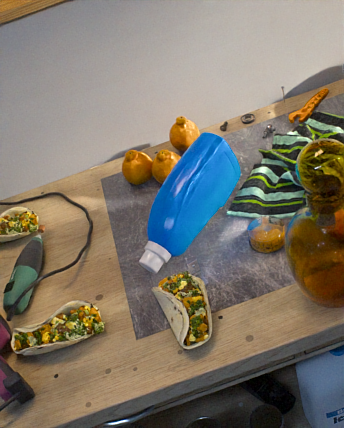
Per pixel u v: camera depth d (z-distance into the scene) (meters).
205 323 0.861
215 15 1.188
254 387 1.535
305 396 1.326
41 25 1.121
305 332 0.838
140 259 0.982
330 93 1.301
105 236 1.127
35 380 0.903
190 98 1.295
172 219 0.959
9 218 1.185
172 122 1.323
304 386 1.288
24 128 1.248
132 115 1.288
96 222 1.168
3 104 1.203
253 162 1.180
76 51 1.169
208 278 0.969
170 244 0.972
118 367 0.880
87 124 1.277
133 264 1.044
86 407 0.840
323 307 0.863
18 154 1.284
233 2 1.180
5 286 1.025
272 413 1.378
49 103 1.225
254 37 1.238
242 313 0.895
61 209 1.235
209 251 1.018
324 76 1.339
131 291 0.994
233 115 1.348
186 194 0.961
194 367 0.844
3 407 0.836
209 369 0.834
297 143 1.101
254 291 0.921
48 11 1.108
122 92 1.248
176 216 0.958
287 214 1.030
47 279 1.076
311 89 1.353
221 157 1.003
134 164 1.183
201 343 0.845
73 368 0.901
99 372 0.882
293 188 1.078
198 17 1.183
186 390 0.849
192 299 0.882
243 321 0.883
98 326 0.926
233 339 0.863
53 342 0.906
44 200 1.278
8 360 0.949
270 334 0.852
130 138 1.324
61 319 0.935
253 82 1.306
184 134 1.233
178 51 1.219
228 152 1.014
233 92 1.310
